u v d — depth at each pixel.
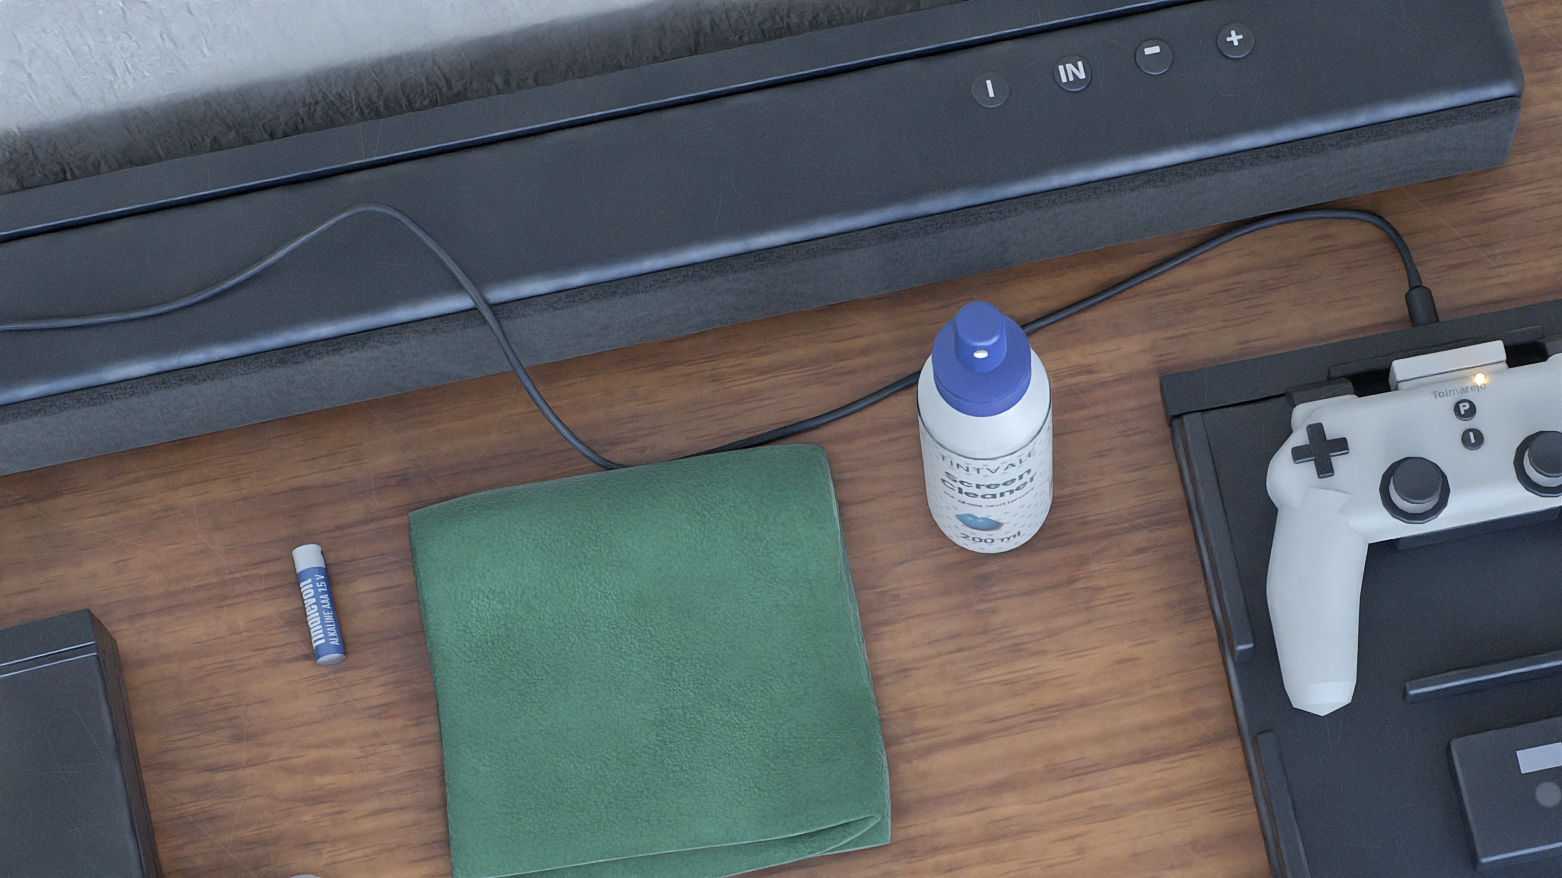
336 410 1.314
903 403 1.320
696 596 1.281
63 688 1.238
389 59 1.314
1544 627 1.284
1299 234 1.342
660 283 1.272
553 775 1.263
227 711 1.281
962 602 1.298
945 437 1.199
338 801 1.272
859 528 1.305
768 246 1.278
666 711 1.272
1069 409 1.320
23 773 1.229
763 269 1.278
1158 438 1.318
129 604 1.291
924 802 1.277
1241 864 1.273
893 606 1.297
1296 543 1.250
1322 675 1.249
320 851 1.267
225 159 1.278
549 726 1.269
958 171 1.283
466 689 1.271
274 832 1.269
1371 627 1.282
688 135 1.285
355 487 1.306
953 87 1.292
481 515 1.273
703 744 1.268
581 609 1.280
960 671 1.291
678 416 1.316
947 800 1.277
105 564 1.295
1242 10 1.304
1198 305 1.333
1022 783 1.280
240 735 1.278
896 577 1.300
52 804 1.227
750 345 1.325
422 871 1.266
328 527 1.301
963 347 1.153
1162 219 1.317
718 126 1.286
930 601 1.298
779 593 1.282
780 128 1.286
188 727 1.279
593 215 1.275
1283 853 1.240
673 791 1.262
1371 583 1.287
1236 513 1.293
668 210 1.276
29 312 1.260
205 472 1.306
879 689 1.288
